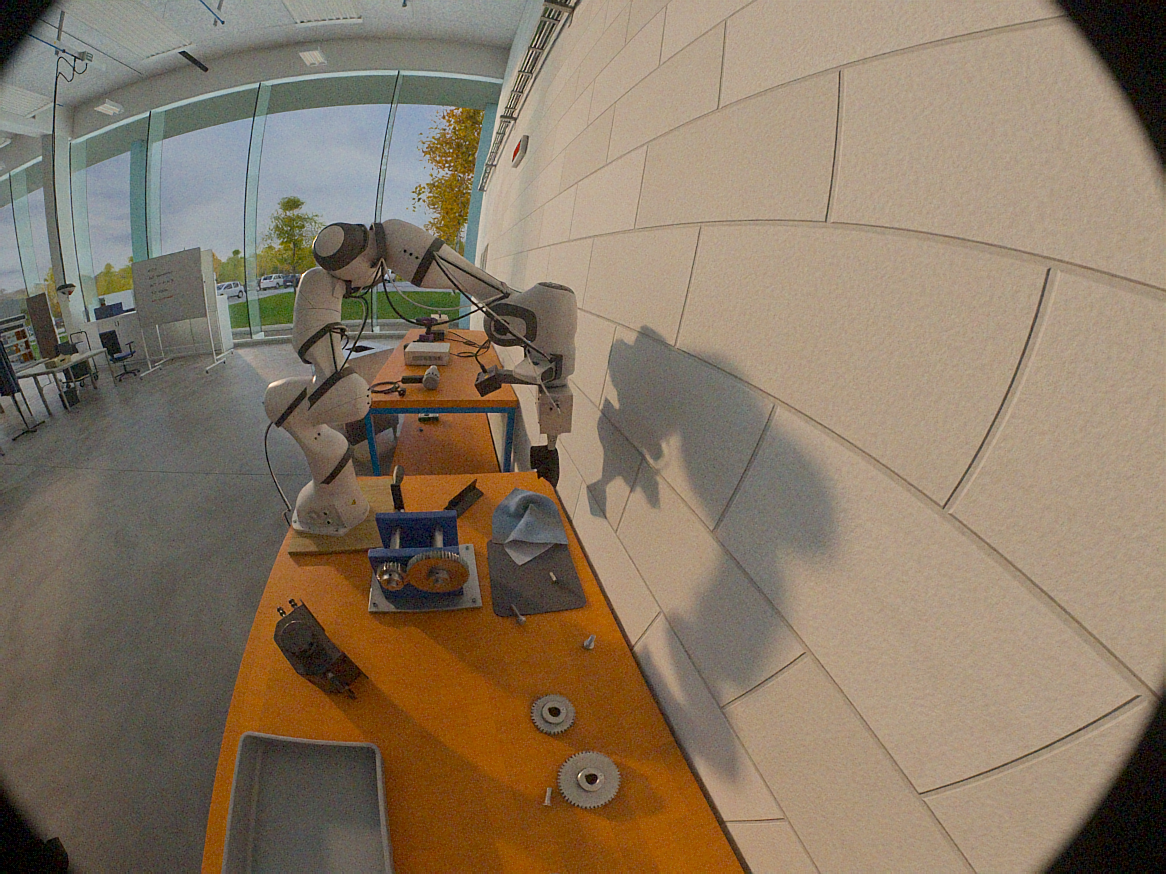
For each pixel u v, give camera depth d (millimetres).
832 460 228
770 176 241
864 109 113
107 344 2113
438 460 2114
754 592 303
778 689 236
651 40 336
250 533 1357
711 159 316
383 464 2270
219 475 1663
